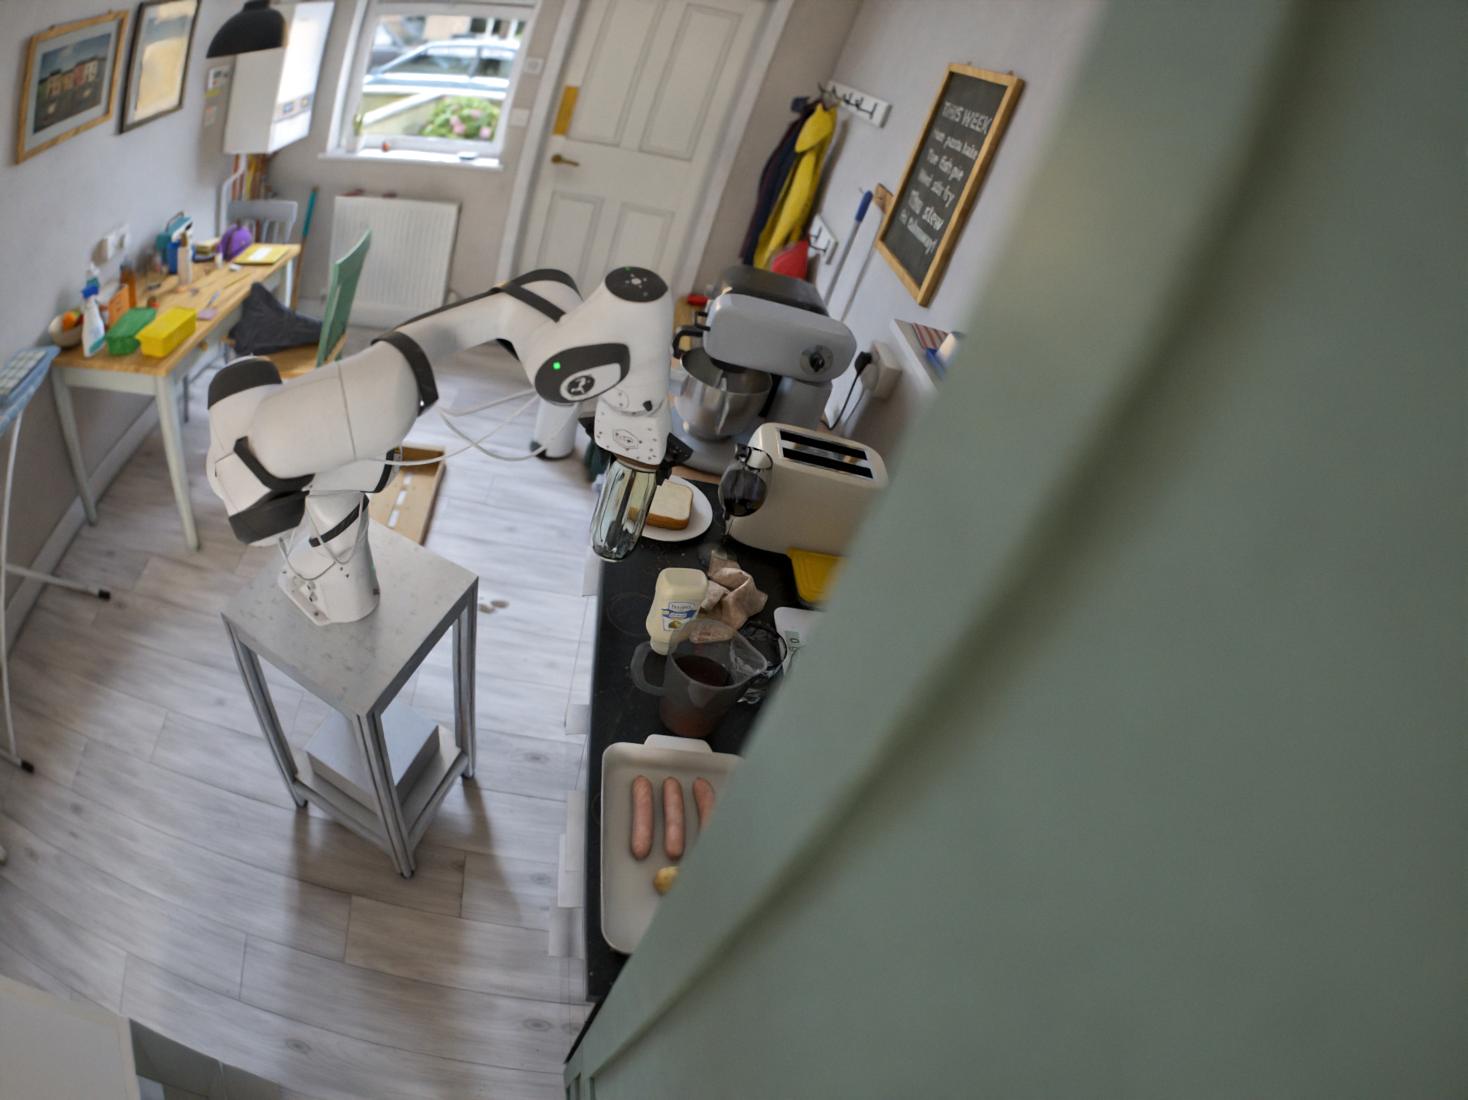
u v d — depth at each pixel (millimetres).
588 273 3313
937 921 171
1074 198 148
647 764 938
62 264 1185
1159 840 109
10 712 1002
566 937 1137
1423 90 52
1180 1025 87
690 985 382
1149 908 106
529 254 3194
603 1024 666
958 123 1454
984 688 176
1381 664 72
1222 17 90
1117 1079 95
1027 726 156
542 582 2362
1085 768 134
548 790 1814
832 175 2428
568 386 755
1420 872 54
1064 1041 113
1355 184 74
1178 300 119
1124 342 130
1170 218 116
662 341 793
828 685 253
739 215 3133
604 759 892
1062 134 153
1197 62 101
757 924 298
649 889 808
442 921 1427
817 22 2494
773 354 1430
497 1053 1224
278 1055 966
